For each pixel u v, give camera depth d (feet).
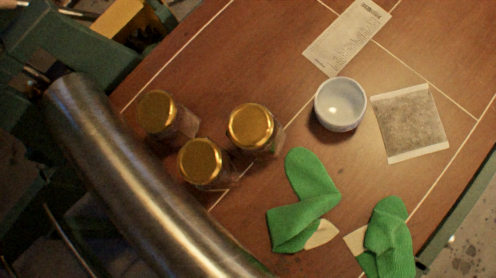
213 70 2.111
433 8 2.285
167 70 2.107
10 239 1.880
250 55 2.149
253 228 1.773
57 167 2.032
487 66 2.135
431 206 1.823
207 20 2.239
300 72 2.111
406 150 1.927
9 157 4.488
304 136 1.969
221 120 1.996
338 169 1.902
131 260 4.056
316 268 1.698
